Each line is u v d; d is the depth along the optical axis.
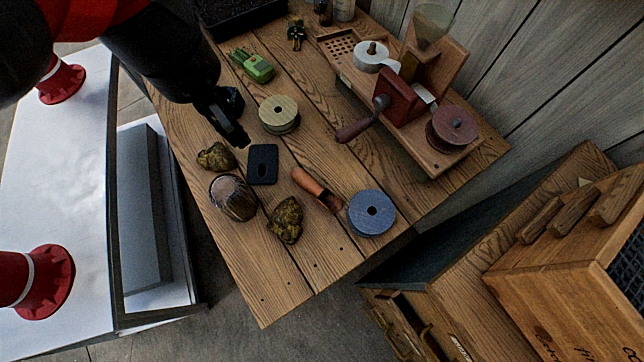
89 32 0.122
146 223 1.003
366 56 0.497
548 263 0.208
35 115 0.777
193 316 1.099
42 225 0.628
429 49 0.391
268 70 0.568
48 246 0.594
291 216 0.445
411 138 0.455
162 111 0.567
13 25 0.063
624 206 0.184
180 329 1.077
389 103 0.418
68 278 0.568
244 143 0.351
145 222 1.005
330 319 1.104
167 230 1.095
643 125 0.323
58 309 0.548
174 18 0.174
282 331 1.084
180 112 0.566
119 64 0.931
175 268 1.034
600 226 0.188
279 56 0.631
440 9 0.524
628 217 0.174
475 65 0.530
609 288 0.154
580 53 0.351
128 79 1.640
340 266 0.443
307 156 0.523
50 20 0.082
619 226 0.173
